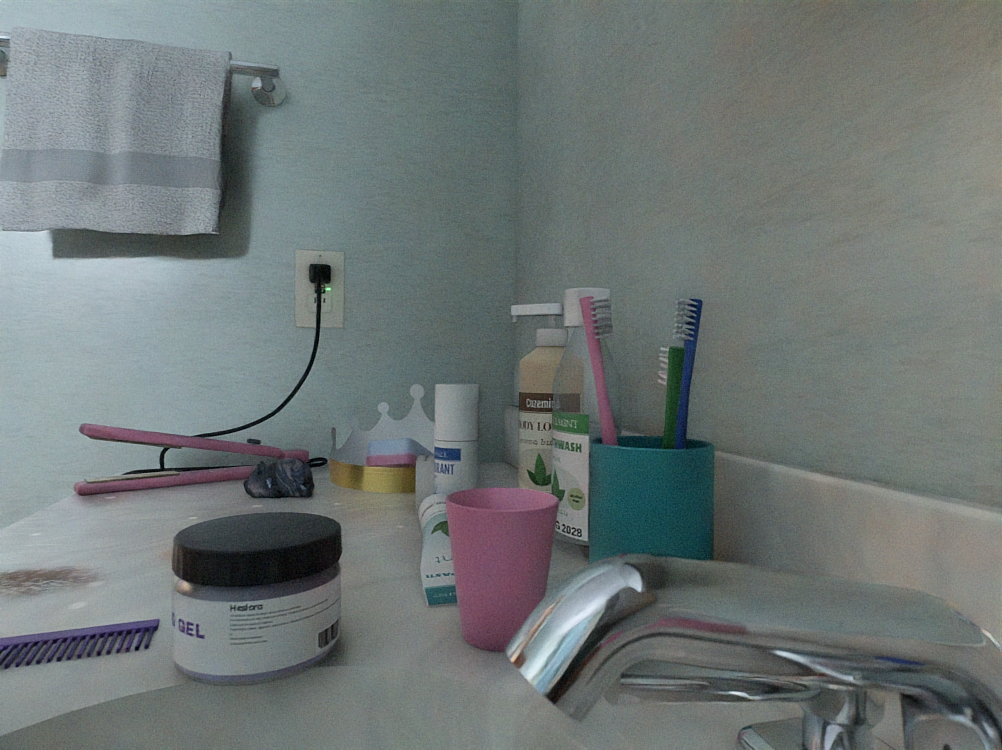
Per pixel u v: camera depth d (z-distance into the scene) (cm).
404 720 31.5
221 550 28.9
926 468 31.1
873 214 34.3
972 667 15.2
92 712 28.1
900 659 14.7
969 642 15.3
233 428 85.3
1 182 77.4
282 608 29.4
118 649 32.3
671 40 55.2
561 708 12.9
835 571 33.8
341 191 95.2
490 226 100.9
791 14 40.6
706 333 49.5
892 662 14.7
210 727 30.4
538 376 60.7
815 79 38.5
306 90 93.9
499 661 32.0
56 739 27.2
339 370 95.3
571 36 78.7
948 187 30.1
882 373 33.6
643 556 14.4
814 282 38.4
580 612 13.3
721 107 47.9
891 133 33.2
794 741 22.6
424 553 46.1
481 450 100.7
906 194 32.3
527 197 95.9
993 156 28.1
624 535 37.4
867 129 34.7
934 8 30.9
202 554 29.0
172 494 72.1
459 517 32.8
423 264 98.3
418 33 97.9
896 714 27.4
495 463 98.3
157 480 75.4
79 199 79.2
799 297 39.7
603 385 41.3
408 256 97.7
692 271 51.5
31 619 36.5
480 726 29.8
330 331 94.9
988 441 28.1
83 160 79.3
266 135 92.6
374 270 96.5
